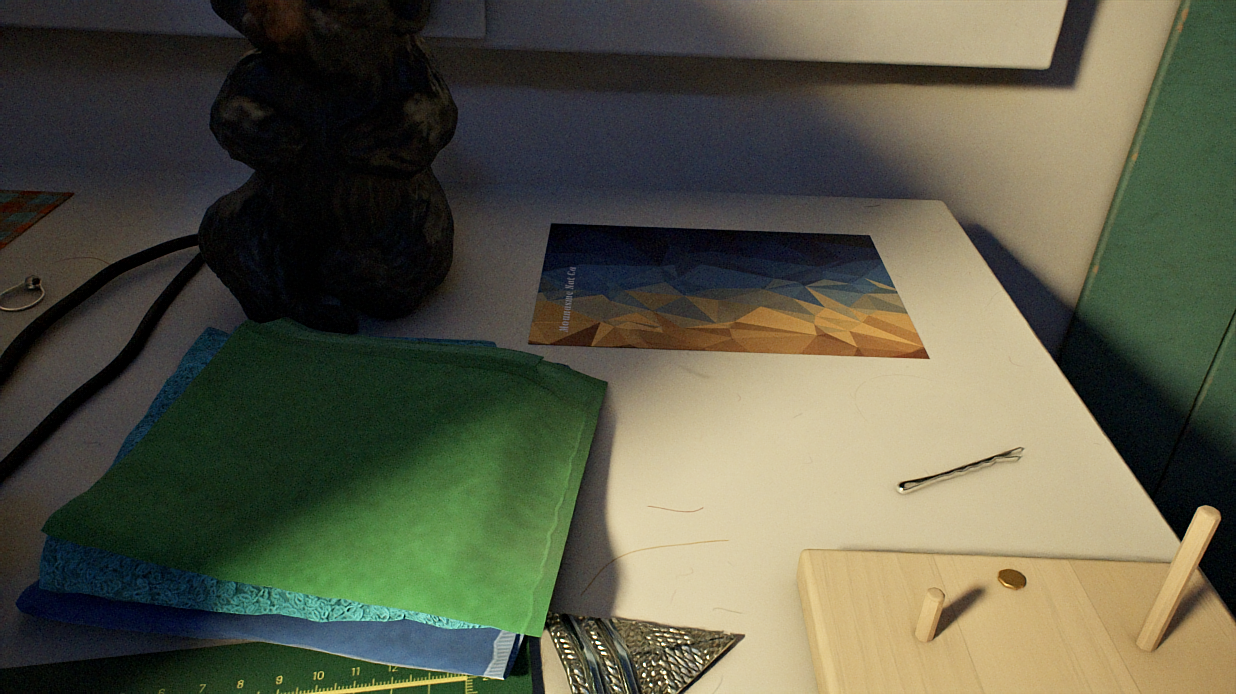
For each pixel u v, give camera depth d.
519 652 0.264
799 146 0.606
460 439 0.310
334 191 0.391
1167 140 0.592
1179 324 0.664
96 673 0.253
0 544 0.296
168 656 0.259
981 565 0.284
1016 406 0.381
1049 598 0.274
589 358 0.400
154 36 0.574
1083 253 0.645
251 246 0.391
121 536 0.263
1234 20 0.553
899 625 0.263
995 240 0.640
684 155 0.610
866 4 0.521
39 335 0.396
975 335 0.428
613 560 0.299
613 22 0.527
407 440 0.309
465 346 0.384
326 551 0.265
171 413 0.314
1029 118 0.595
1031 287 0.659
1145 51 0.572
